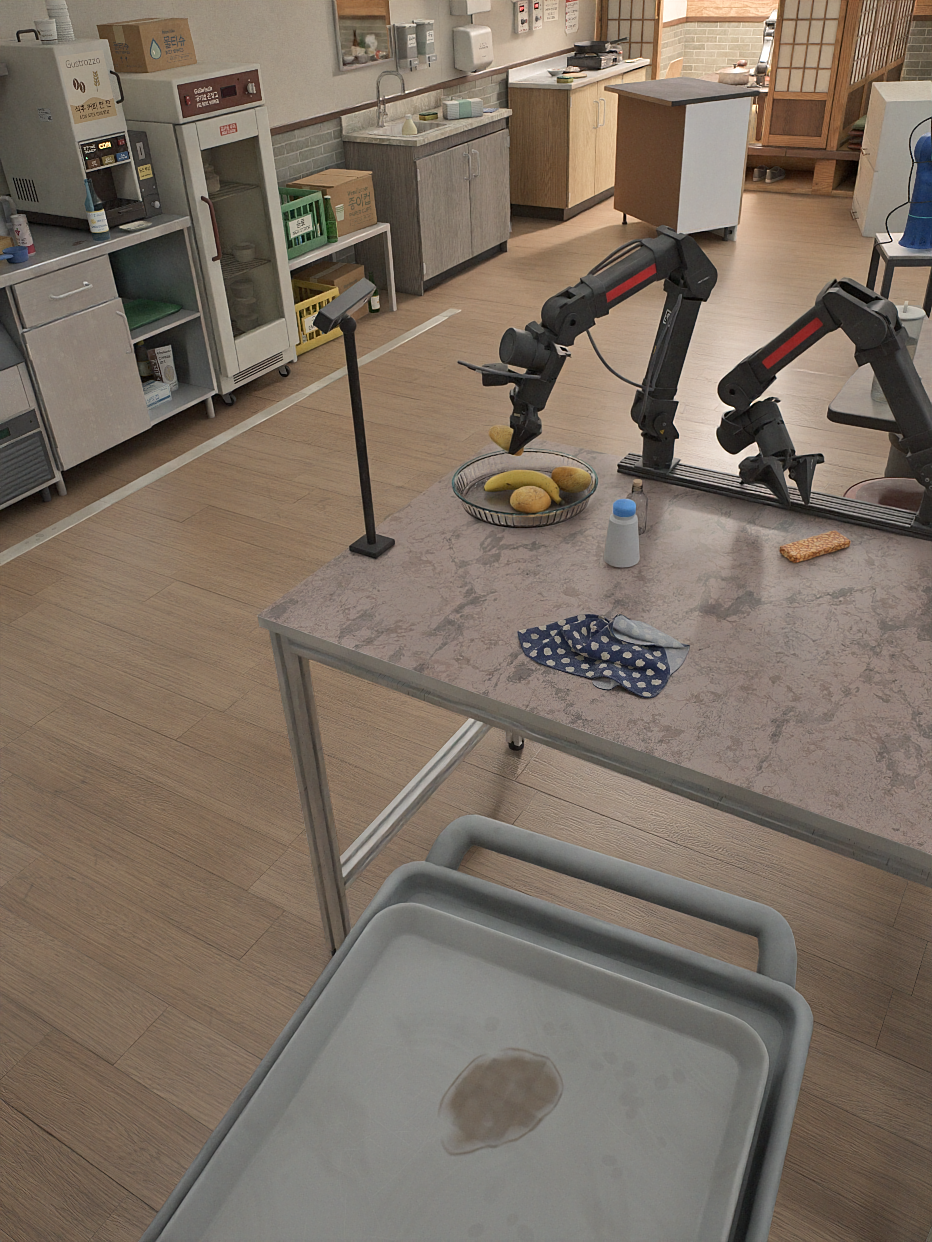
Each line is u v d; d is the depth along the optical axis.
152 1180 1.816
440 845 1.266
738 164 6.342
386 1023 1.076
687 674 1.518
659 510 1.932
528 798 2.548
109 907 2.321
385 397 4.717
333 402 4.690
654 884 1.182
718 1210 0.897
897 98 6.186
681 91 6.251
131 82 3.998
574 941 1.188
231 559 3.569
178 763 2.708
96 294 3.849
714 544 1.822
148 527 3.782
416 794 2.261
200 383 4.552
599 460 2.117
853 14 6.825
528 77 7.030
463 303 5.801
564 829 2.458
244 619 3.257
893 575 1.715
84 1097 1.949
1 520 3.871
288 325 4.786
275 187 4.484
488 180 6.182
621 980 1.079
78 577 3.509
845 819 1.268
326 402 4.693
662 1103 0.993
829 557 1.770
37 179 3.942
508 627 1.636
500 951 1.129
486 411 4.537
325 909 2.098
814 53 7.068
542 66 7.185
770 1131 0.977
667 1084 1.008
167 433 4.477
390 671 1.583
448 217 5.926
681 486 2.005
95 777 2.677
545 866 1.236
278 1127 0.989
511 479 1.991
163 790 2.626
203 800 2.590
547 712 1.459
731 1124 0.969
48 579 3.505
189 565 3.545
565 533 1.876
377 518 3.769
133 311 4.362
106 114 3.817
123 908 2.316
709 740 1.397
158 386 4.395
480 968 1.126
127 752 2.753
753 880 2.308
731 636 1.592
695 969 1.130
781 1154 0.953
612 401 4.572
